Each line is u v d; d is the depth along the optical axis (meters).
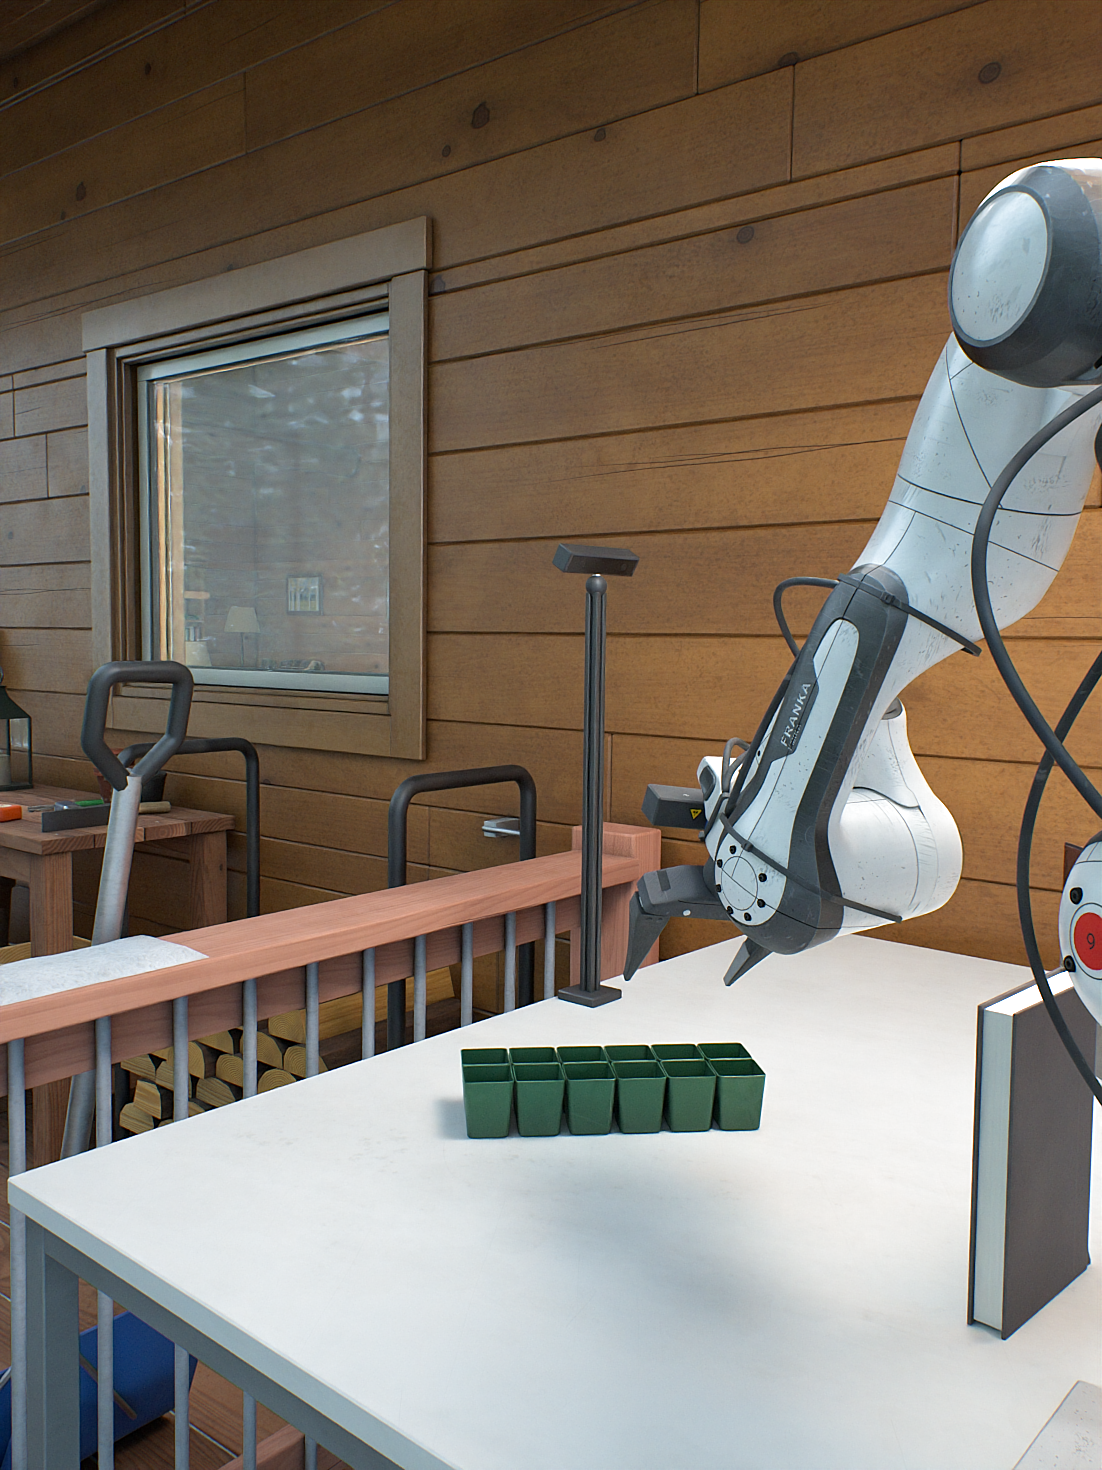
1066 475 0.695
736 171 2.074
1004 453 0.689
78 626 3.451
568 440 2.330
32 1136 3.139
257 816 2.872
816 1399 0.755
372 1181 1.043
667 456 2.189
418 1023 1.812
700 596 2.159
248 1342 0.819
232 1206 0.996
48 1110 2.671
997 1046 0.819
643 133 2.187
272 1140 1.125
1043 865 1.813
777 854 0.765
